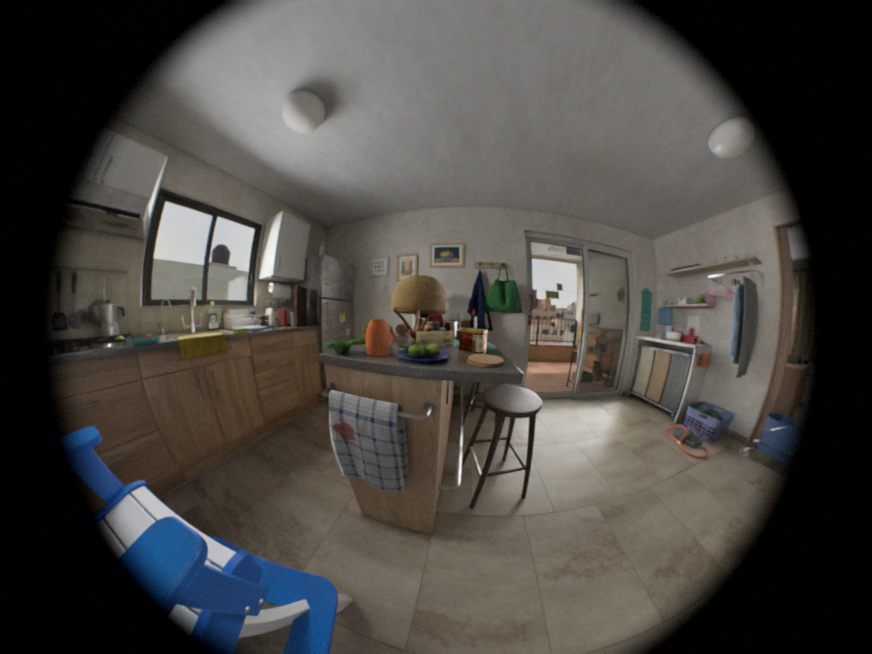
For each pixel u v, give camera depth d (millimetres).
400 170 1142
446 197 1556
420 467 435
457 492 729
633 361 1396
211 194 522
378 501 501
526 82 303
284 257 1228
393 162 1037
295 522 395
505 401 693
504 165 992
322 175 1043
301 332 1329
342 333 1862
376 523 512
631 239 1247
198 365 466
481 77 333
